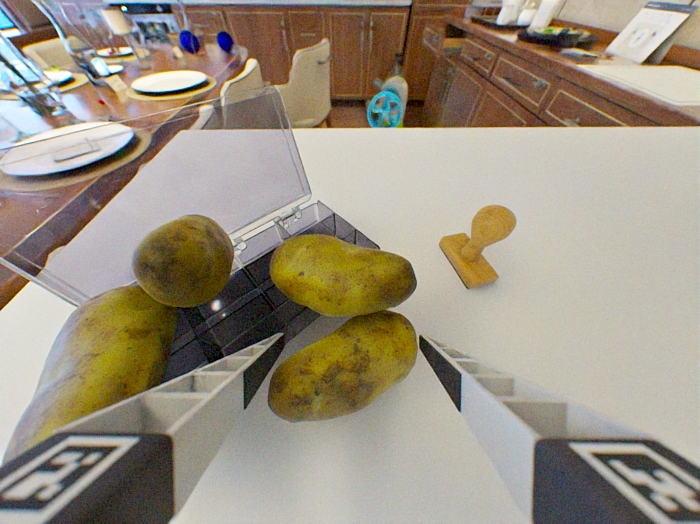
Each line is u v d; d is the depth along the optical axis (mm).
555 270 229
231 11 2119
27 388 161
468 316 197
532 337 186
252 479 133
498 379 86
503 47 1113
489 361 175
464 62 1495
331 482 133
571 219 277
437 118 1934
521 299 208
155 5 2078
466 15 1626
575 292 213
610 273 227
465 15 1638
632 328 192
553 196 305
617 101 655
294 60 1222
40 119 784
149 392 75
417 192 308
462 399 90
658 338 187
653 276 225
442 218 276
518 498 60
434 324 193
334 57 2410
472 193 308
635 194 309
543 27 1143
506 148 388
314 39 2291
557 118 853
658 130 439
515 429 61
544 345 183
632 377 168
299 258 135
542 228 266
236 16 2146
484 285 217
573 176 336
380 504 127
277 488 131
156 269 99
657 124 583
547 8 1169
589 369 172
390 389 162
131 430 70
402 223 270
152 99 903
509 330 190
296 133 417
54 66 1127
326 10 2130
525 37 1046
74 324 104
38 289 211
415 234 259
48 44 1302
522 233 261
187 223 121
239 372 90
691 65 788
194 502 127
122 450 51
